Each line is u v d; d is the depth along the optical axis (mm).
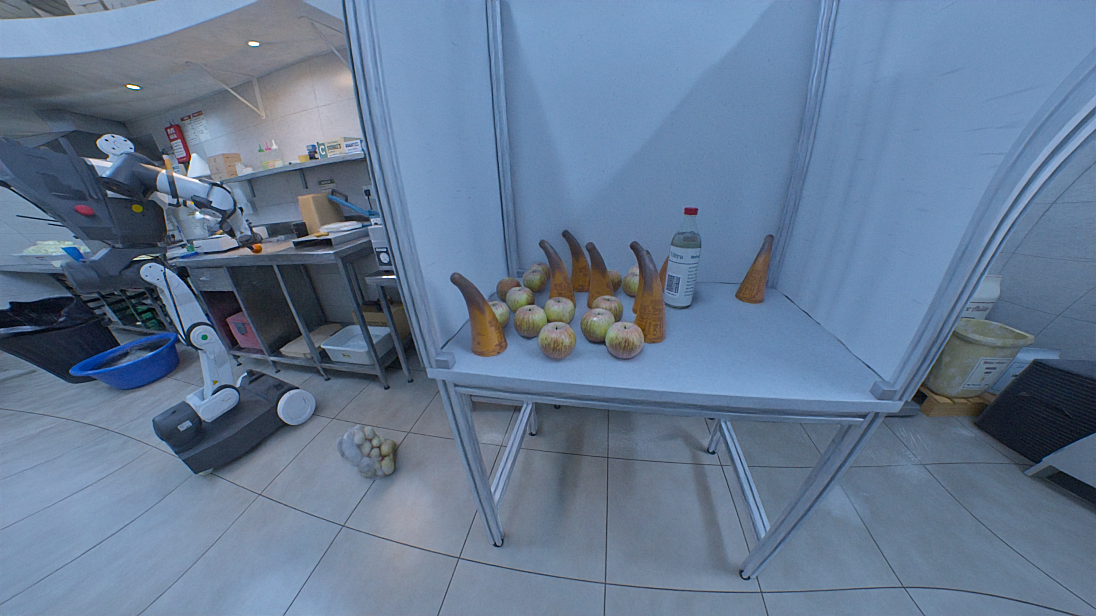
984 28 323
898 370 440
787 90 709
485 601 834
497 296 938
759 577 842
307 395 1532
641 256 651
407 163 510
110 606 710
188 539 882
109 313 2430
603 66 771
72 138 1576
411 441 1430
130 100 1503
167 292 1007
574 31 740
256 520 999
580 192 946
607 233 990
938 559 772
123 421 1408
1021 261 1308
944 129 373
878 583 749
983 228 308
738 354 609
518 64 802
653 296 637
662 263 1008
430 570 912
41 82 1321
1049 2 283
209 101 1649
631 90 786
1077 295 1137
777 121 750
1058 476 943
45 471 1114
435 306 642
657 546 974
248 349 1960
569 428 1497
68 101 1496
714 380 537
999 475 991
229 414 1321
